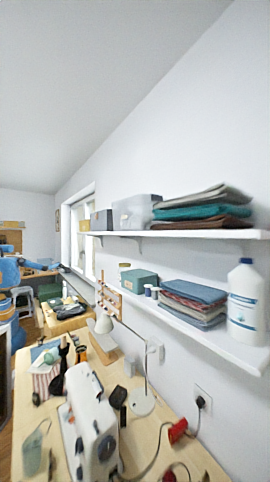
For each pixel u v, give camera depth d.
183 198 0.532
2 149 1.615
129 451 0.657
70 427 0.737
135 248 1.083
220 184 0.429
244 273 0.445
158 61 0.778
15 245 3.163
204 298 0.516
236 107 0.572
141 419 0.771
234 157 0.579
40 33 0.672
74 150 1.624
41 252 3.455
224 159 0.607
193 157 0.715
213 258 0.645
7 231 3.084
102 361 1.101
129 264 0.982
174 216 0.560
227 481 0.580
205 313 0.514
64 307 1.650
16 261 2.252
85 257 2.397
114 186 1.315
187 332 0.511
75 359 1.082
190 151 0.727
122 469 0.612
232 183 0.585
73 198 2.514
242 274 0.447
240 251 0.566
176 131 0.791
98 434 0.551
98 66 0.804
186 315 0.568
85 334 1.414
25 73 0.842
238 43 0.565
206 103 0.663
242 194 0.468
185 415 0.764
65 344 0.932
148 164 0.965
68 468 0.609
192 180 0.720
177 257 0.793
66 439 0.694
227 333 0.491
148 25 0.644
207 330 0.501
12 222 2.979
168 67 0.806
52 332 1.398
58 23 0.640
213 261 0.645
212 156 0.645
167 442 0.687
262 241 0.514
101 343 1.148
